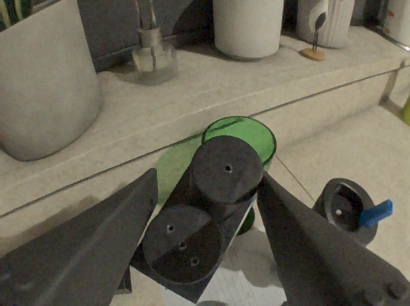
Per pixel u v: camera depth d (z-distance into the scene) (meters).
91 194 0.289
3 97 0.161
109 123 0.260
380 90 0.468
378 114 0.481
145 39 0.267
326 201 0.165
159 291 0.277
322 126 0.439
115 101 0.289
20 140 0.202
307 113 0.383
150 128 0.251
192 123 0.273
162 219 0.094
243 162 0.104
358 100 0.443
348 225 0.170
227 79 0.304
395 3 0.384
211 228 0.094
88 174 0.253
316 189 0.361
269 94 0.295
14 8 0.148
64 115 0.216
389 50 0.411
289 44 0.385
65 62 0.192
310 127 0.419
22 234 0.274
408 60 0.423
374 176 0.367
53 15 0.156
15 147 0.209
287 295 0.058
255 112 0.307
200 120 0.275
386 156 0.394
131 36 0.335
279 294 0.264
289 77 0.305
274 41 0.313
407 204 0.320
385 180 0.358
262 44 0.307
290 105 0.347
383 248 0.279
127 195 0.079
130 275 0.290
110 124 0.259
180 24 0.356
